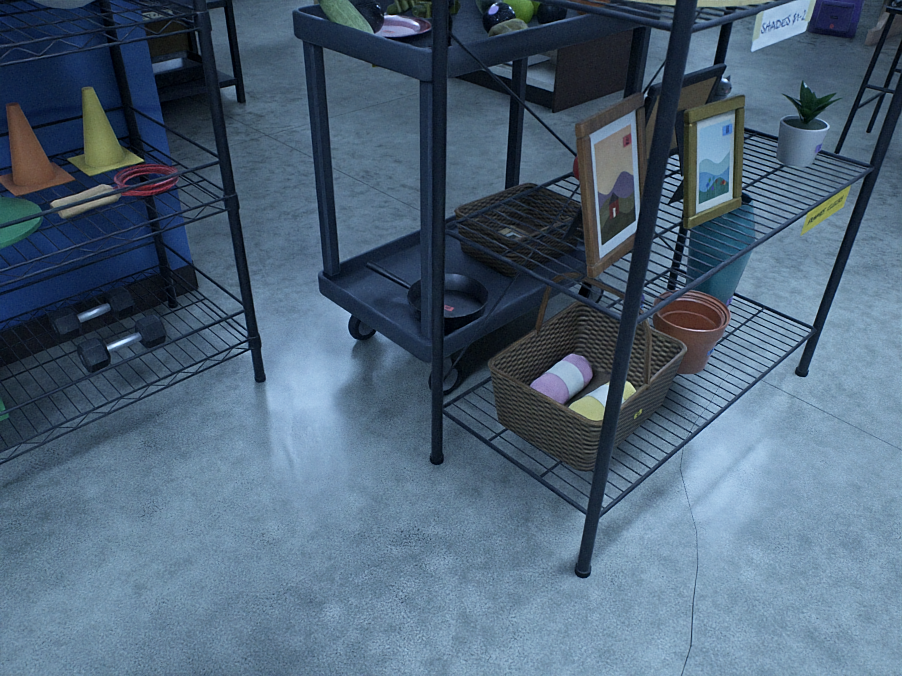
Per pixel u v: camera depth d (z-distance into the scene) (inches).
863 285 92.82
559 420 56.26
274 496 63.61
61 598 55.20
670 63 35.54
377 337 82.48
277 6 211.27
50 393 60.87
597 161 46.43
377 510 62.53
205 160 121.60
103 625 53.46
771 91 155.04
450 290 76.58
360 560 58.41
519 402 58.62
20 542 59.27
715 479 65.88
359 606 55.08
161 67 143.14
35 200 72.79
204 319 84.84
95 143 67.60
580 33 61.80
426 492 64.22
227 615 54.30
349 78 157.86
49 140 71.31
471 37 61.72
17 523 60.81
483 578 57.21
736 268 70.61
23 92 68.00
